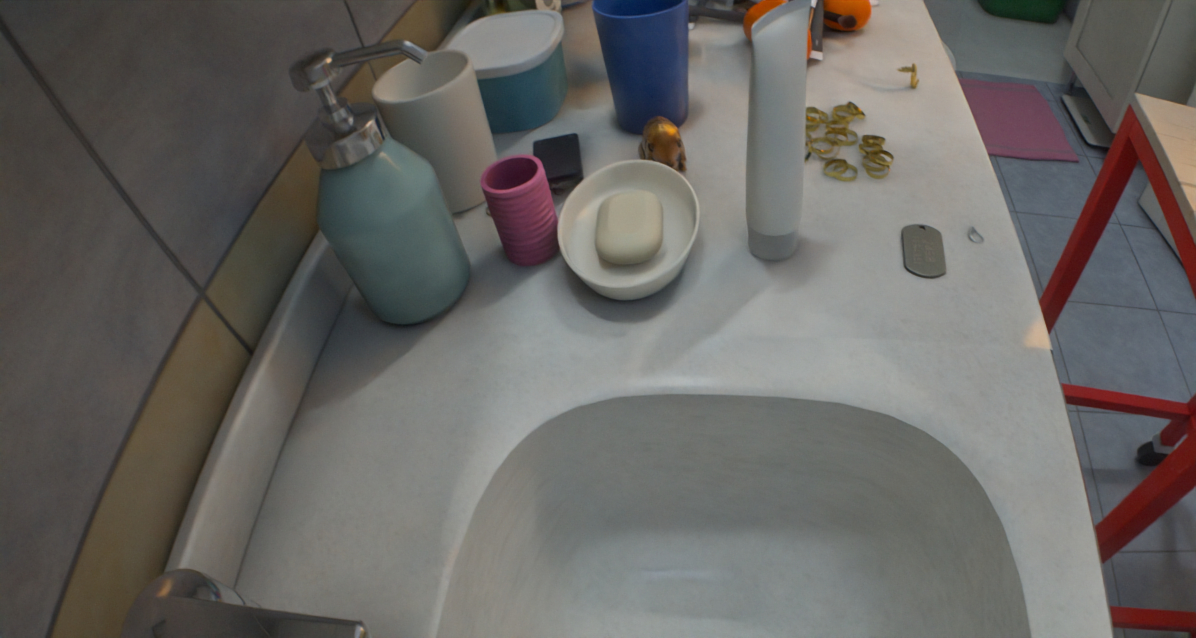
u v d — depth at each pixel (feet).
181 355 0.939
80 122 0.660
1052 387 1.183
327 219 1.061
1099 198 2.474
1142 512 1.990
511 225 1.284
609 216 1.315
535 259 1.374
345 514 1.100
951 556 1.243
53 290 0.666
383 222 1.069
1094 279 5.031
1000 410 1.160
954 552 1.231
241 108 0.999
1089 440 4.261
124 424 0.821
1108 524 2.212
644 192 1.360
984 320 1.268
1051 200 5.548
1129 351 4.643
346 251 1.104
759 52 0.944
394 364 1.267
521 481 1.228
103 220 0.738
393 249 1.120
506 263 1.395
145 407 0.866
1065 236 5.297
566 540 1.424
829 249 1.376
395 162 1.057
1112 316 4.824
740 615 1.447
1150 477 1.946
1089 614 0.963
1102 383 4.497
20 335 0.619
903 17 1.975
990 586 1.111
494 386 1.227
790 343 1.250
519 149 1.619
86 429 0.746
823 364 1.223
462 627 1.086
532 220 1.288
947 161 1.536
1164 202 1.927
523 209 1.256
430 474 1.136
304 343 1.224
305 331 1.224
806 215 1.434
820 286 1.322
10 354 0.606
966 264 1.348
